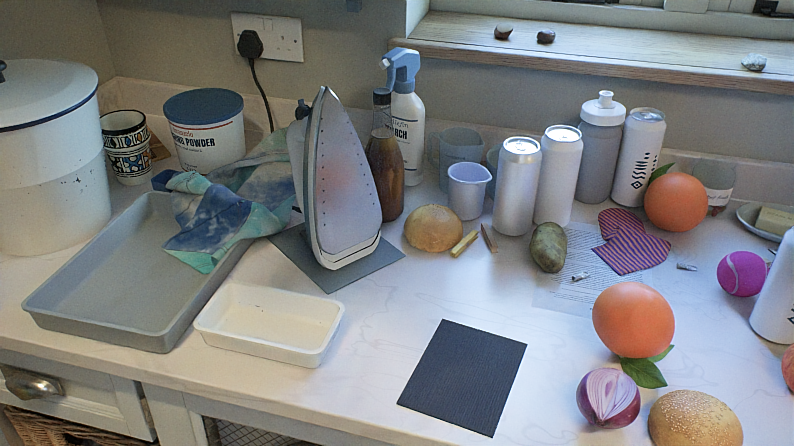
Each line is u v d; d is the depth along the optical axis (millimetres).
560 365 863
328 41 1269
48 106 936
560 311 947
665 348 826
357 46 1258
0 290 984
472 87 1237
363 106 1326
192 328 918
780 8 1199
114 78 1442
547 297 971
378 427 786
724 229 1113
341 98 1330
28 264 1034
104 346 891
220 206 1074
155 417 963
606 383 777
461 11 1336
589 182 1144
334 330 862
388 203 1098
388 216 1113
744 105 1118
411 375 845
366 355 876
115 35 1403
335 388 831
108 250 1041
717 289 988
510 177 1026
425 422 788
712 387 835
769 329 887
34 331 914
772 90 1066
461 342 893
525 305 957
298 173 1049
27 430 1174
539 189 1079
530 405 810
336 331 895
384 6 1199
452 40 1207
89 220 1073
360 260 1036
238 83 1381
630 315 806
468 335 904
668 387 834
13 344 913
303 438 887
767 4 1198
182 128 1184
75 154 996
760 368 861
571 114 1211
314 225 968
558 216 1089
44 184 981
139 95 1443
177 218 1103
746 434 778
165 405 938
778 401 818
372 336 905
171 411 943
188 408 926
